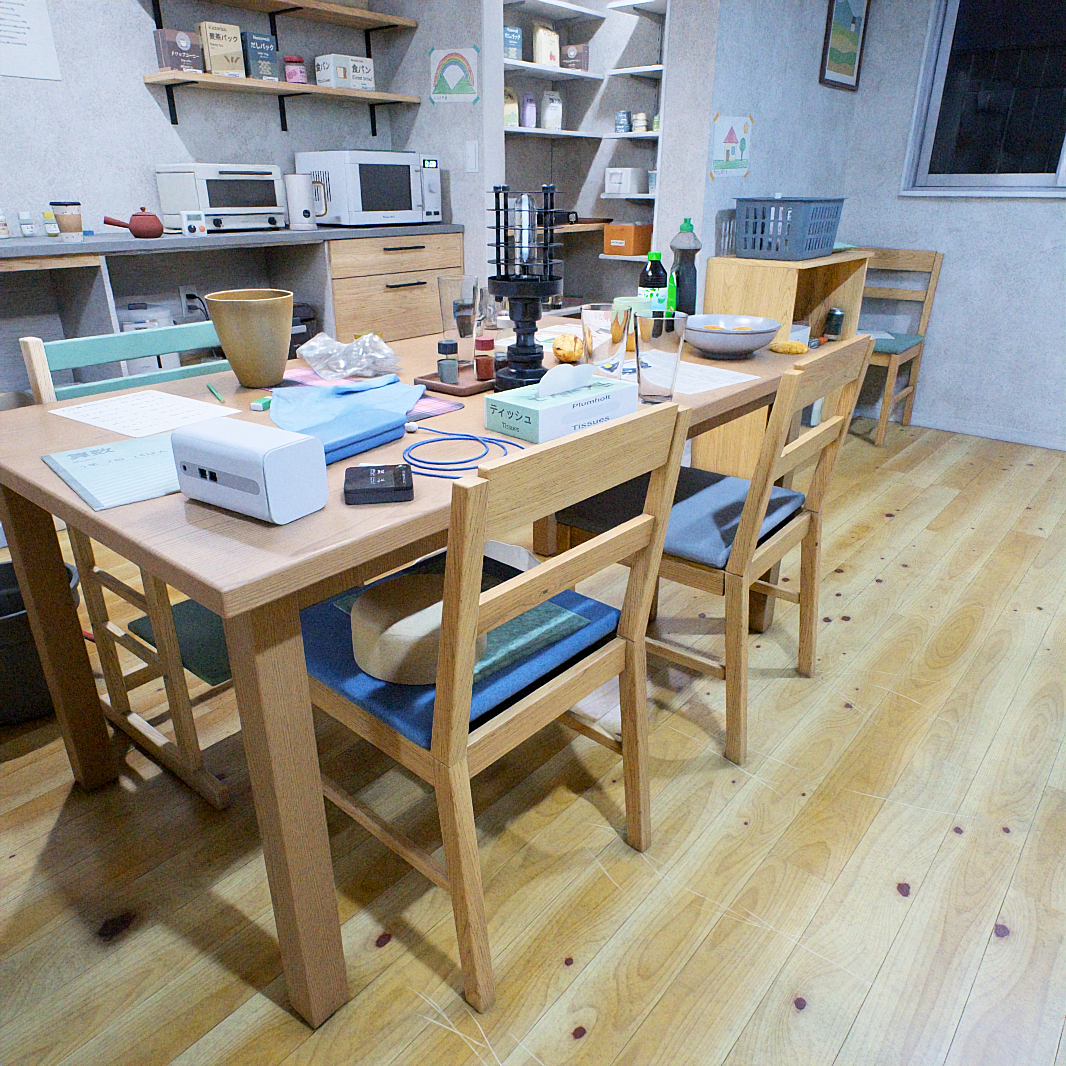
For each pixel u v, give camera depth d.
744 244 2.917
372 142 3.570
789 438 1.805
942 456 3.336
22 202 2.619
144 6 2.741
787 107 3.056
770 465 1.317
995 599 2.182
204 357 3.206
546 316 2.243
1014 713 1.710
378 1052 1.039
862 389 3.885
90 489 0.952
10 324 2.673
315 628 1.191
